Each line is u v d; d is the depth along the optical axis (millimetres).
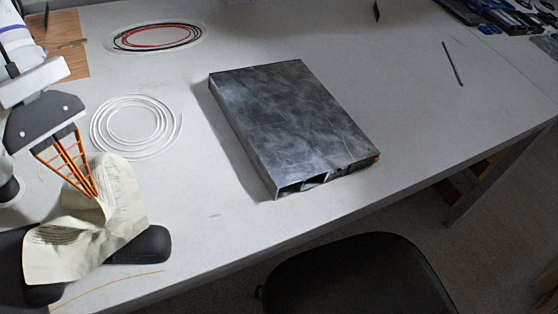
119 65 806
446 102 980
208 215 597
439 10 1473
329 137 719
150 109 727
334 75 946
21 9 445
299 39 1036
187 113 745
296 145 686
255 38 992
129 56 835
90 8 951
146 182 613
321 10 1200
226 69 871
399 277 899
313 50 1010
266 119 717
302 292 823
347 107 866
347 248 943
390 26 1234
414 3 1455
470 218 1803
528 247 1746
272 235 597
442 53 1186
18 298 433
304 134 710
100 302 464
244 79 788
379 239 971
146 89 769
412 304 855
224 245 567
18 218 511
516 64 1295
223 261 549
